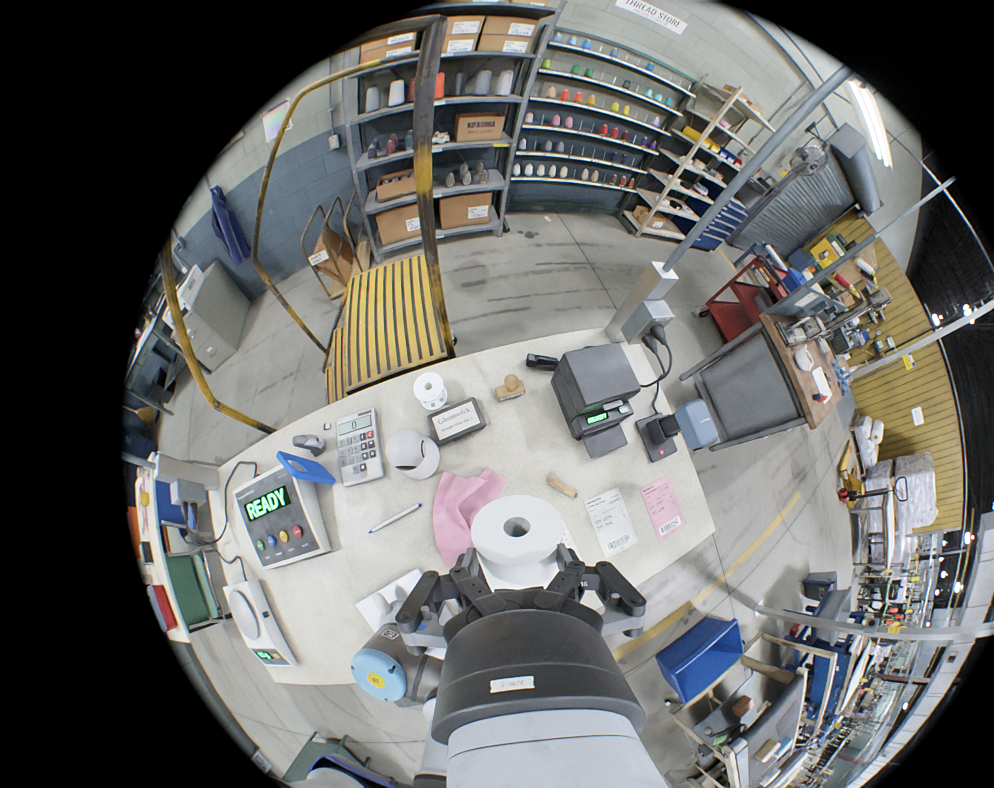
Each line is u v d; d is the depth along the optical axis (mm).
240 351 827
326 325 1194
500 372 566
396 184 914
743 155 1388
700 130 1161
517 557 194
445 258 1590
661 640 1419
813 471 2418
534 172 1536
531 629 75
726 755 528
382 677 186
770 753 473
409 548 425
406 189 992
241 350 833
